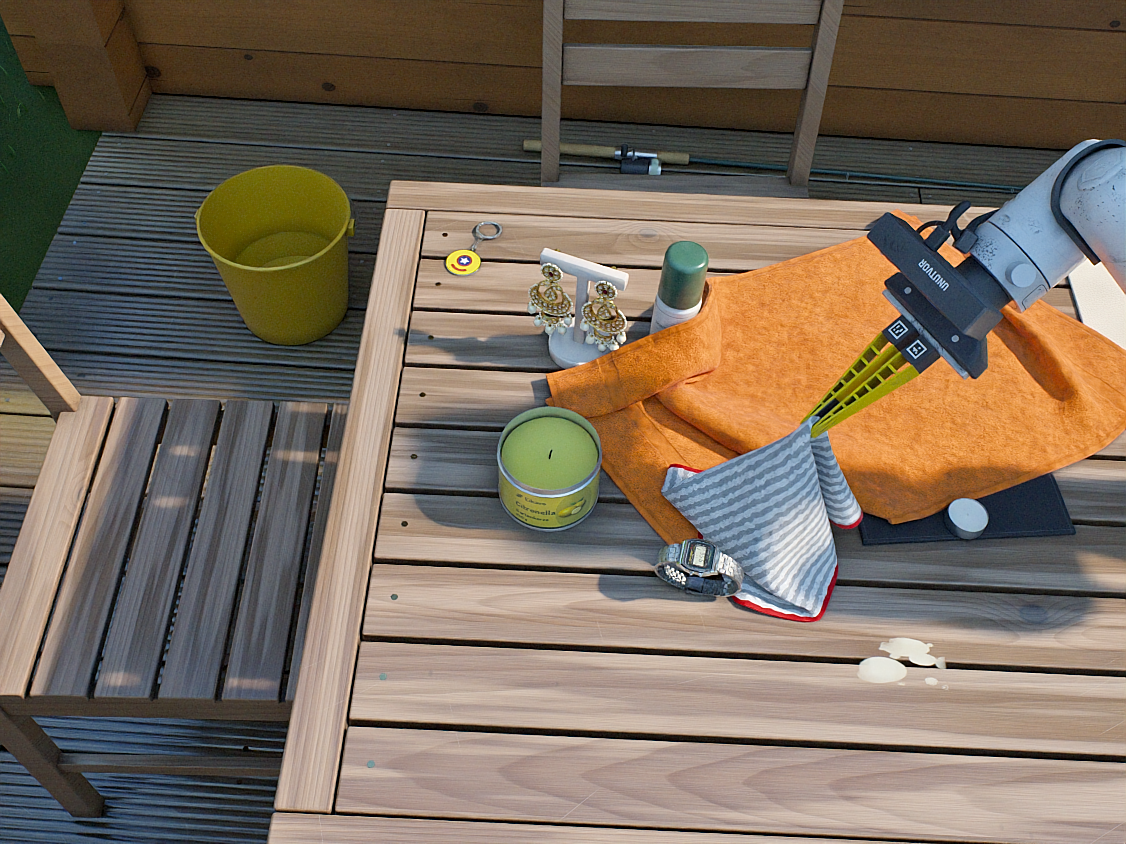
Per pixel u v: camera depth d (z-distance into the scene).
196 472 1.467
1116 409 1.193
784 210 1.364
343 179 2.445
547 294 1.164
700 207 1.364
